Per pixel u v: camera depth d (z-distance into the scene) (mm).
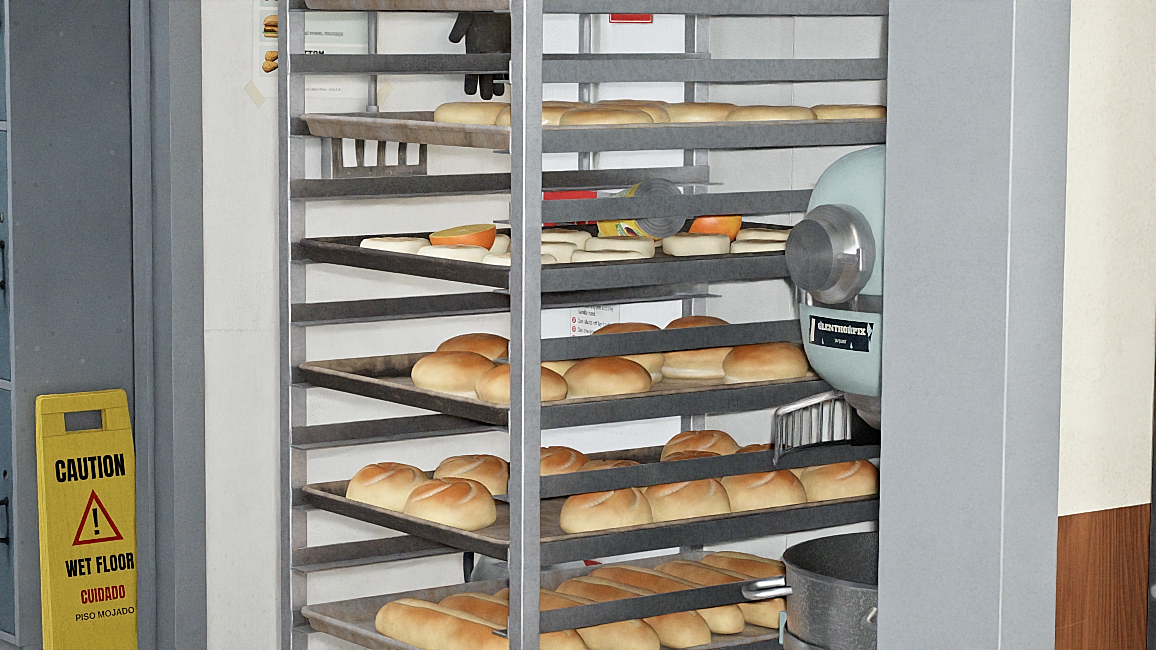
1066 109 2221
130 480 6208
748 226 3676
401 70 3440
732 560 3612
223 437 4960
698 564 3576
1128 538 2331
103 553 6150
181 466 4900
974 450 2242
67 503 6107
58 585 6076
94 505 6147
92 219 6185
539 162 2973
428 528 3174
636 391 3171
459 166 5208
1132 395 2318
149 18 4860
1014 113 2187
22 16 6039
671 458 3464
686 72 3113
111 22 6168
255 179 4950
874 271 2708
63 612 6078
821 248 2706
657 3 3079
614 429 3991
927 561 2295
